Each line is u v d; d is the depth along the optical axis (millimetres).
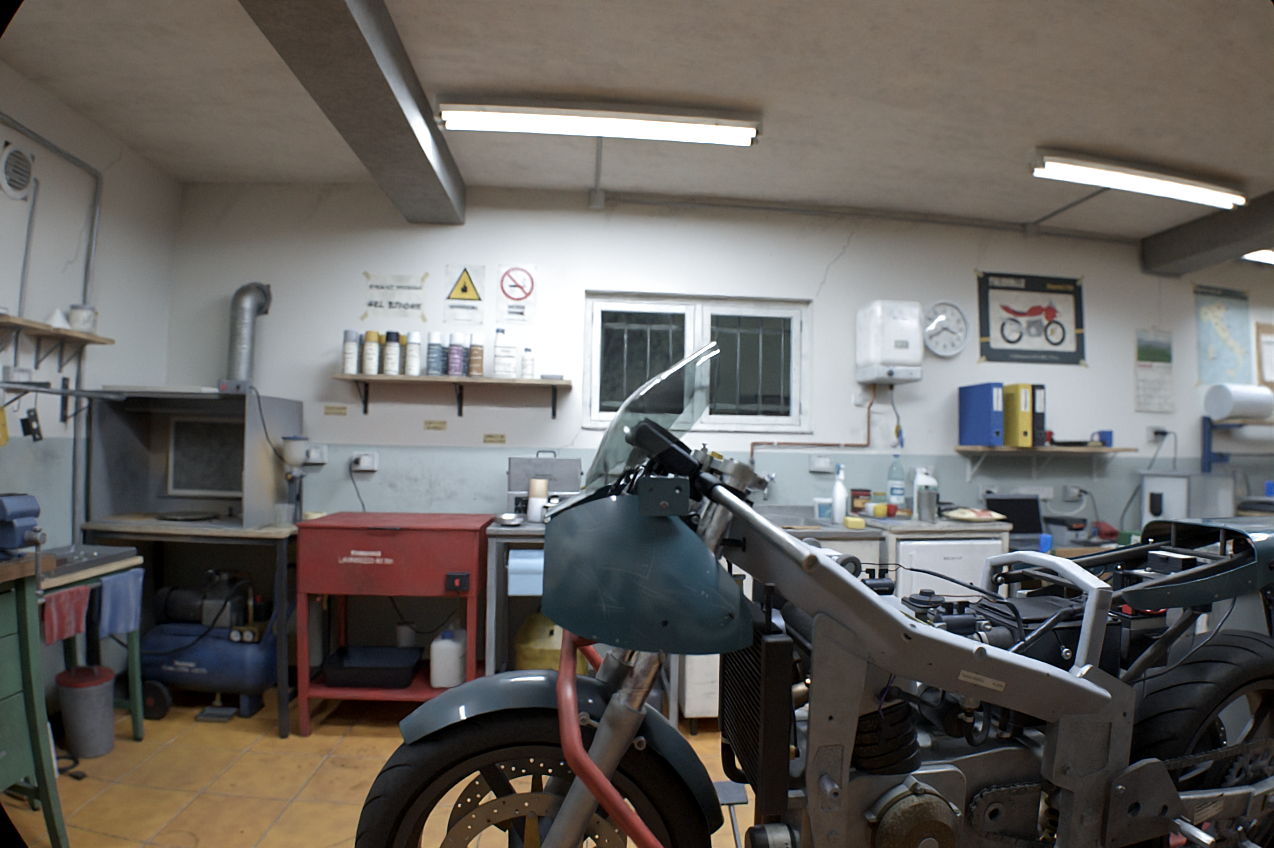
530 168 2972
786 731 906
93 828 1644
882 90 2218
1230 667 1075
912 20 1811
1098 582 986
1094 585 976
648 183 3128
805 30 1898
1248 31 1568
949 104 2279
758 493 3276
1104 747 950
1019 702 921
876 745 963
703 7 1809
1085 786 941
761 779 905
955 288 3423
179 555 2982
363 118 2084
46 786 1412
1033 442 3127
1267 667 1075
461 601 3112
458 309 3159
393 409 3113
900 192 3141
